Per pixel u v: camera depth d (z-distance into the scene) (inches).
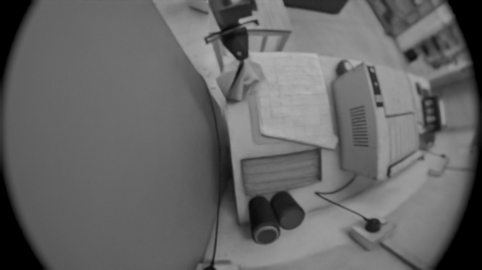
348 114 15.70
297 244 11.91
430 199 5.54
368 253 6.27
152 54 7.58
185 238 8.77
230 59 19.54
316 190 18.04
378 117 10.71
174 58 11.25
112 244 2.69
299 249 10.99
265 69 19.08
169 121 10.09
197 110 18.28
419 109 18.88
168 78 10.16
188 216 10.54
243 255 11.56
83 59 2.61
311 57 19.28
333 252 8.78
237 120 18.87
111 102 4.37
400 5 31.18
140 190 5.59
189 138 14.26
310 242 11.61
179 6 53.63
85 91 2.94
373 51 51.61
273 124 18.33
